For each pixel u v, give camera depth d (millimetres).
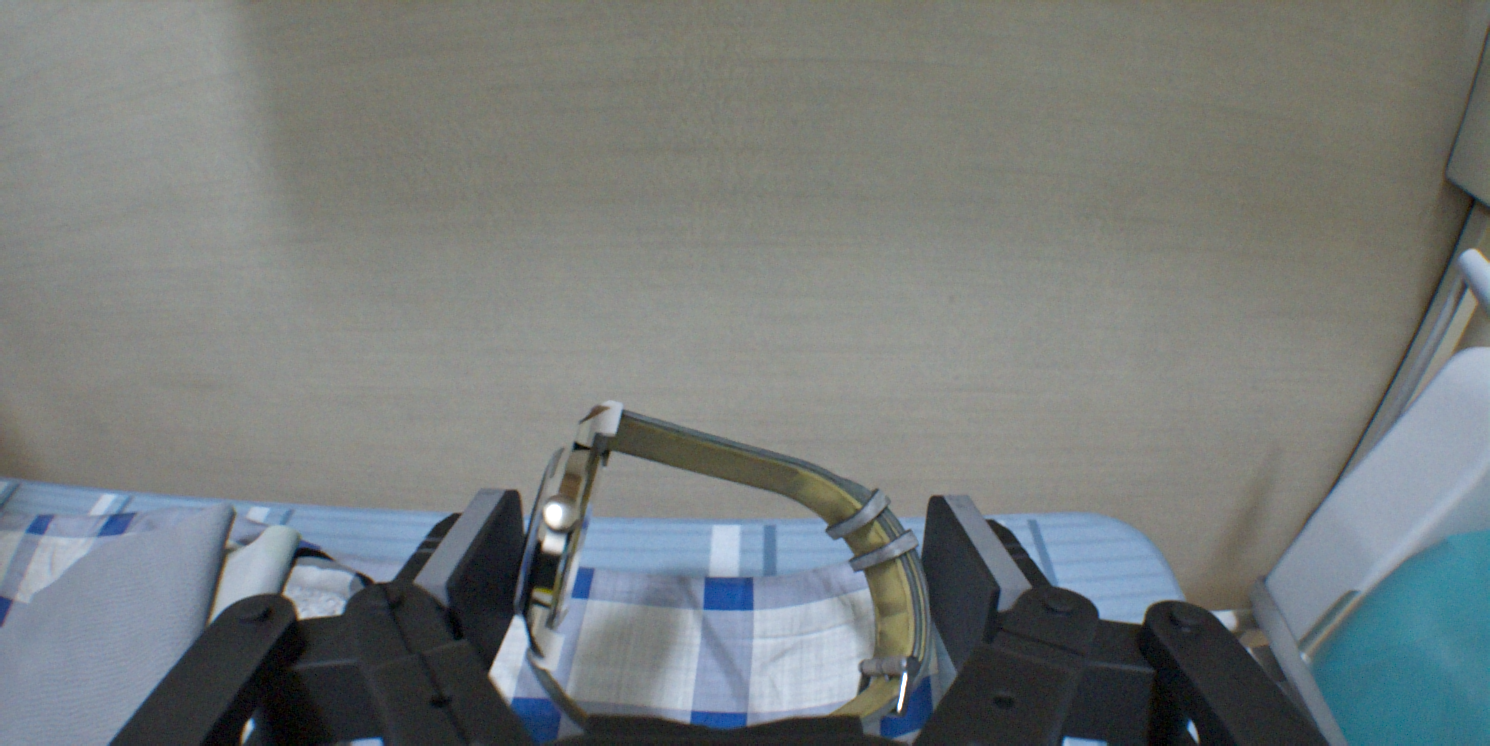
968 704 71
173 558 182
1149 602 217
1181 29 213
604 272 272
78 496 231
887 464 331
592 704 187
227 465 338
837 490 141
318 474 340
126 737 55
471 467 334
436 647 81
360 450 329
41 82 203
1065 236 262
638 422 131
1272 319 282
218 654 72
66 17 190
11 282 262
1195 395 308
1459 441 151
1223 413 314
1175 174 245
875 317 285
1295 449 329
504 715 65
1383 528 169
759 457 137
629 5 213
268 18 205
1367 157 235
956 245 266
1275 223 255
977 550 116
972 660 78
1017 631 92
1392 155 234
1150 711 92
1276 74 220
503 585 121
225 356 294
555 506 110
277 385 305
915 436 321
